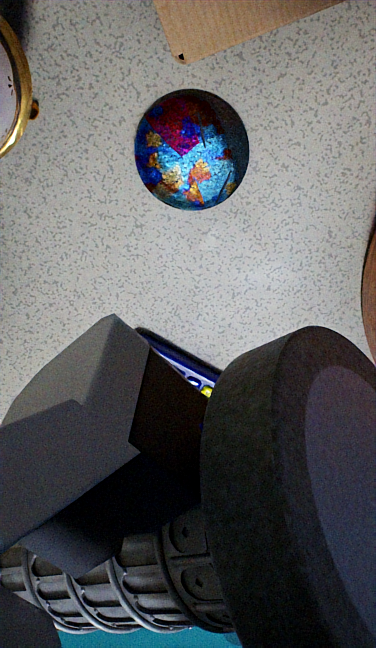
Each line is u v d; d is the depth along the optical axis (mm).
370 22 250
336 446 52
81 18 249
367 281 291
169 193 274
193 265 299
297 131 270
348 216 288
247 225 290
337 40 253
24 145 272
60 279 302
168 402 57
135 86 261
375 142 272
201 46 179
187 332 317
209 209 286
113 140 271
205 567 56
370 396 63
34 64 257
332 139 272
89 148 273
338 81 260
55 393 56
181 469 52
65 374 58
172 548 58
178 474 52
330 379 57
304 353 54
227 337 319
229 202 285
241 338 319
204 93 262
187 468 53
